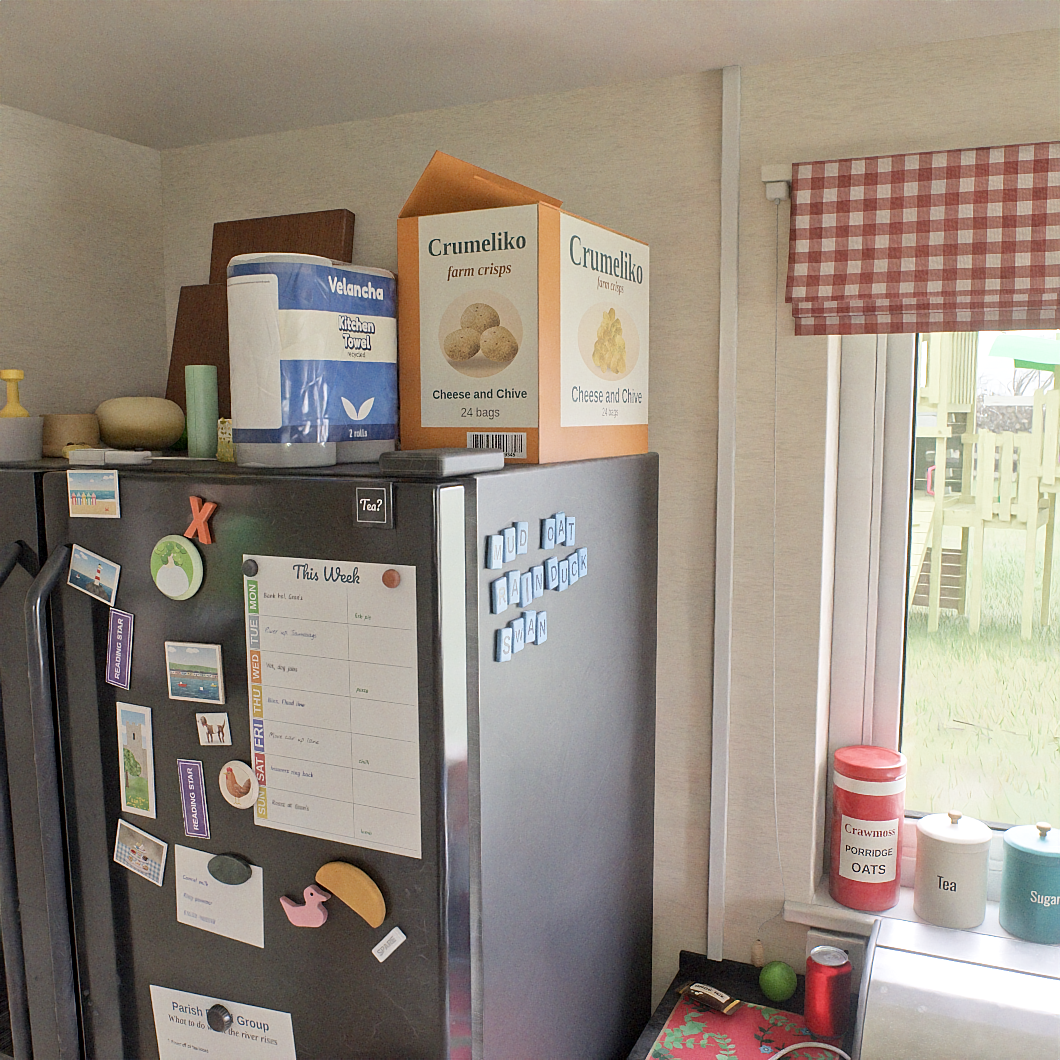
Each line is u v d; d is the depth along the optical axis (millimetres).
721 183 1545
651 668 1615
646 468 1544
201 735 1125
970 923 1522
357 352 1222
